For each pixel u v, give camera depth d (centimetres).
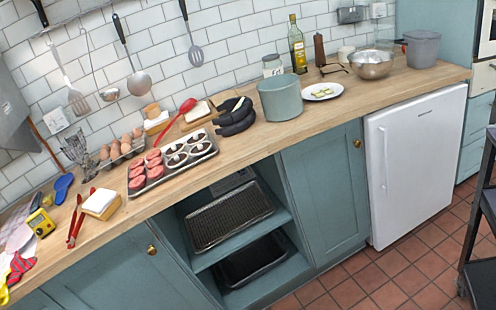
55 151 77.6
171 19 88.6
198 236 112.2
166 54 95.1
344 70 128.6
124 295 79.2
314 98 110.8
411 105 122.3
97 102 83.5
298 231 127.3
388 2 152.2
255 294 133.0
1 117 45.3
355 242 156.6
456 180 194.5
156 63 94.1
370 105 108.9
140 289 83.3
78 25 63.8
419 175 154.0
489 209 102.6
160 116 102.9
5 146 49.5
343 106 106.5
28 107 62.0
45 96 66.1
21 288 46.6
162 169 76.8
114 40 76.9
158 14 83.9
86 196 72.9
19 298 46.6
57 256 54.8
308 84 123.4
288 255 150.1
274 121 98.7
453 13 132.4
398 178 143.6
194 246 106.7
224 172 83.4
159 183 76.0
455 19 133.5
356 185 133.8
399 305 149.6
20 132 59.3
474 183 216.9
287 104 95.7
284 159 101.1
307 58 142.4
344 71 133.7
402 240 179.7
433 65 138.3
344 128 111.9
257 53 123.4
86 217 65.9
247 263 145.3
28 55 54.5
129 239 72.8
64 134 78.1
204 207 121.9
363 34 155.3
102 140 91.9
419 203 168.9
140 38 84.0
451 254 172.4
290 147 100.2
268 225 117.6
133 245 75.3
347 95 113.4
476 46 135.0
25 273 49.1
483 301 129.7
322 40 131.3
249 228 116.2
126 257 74.9
